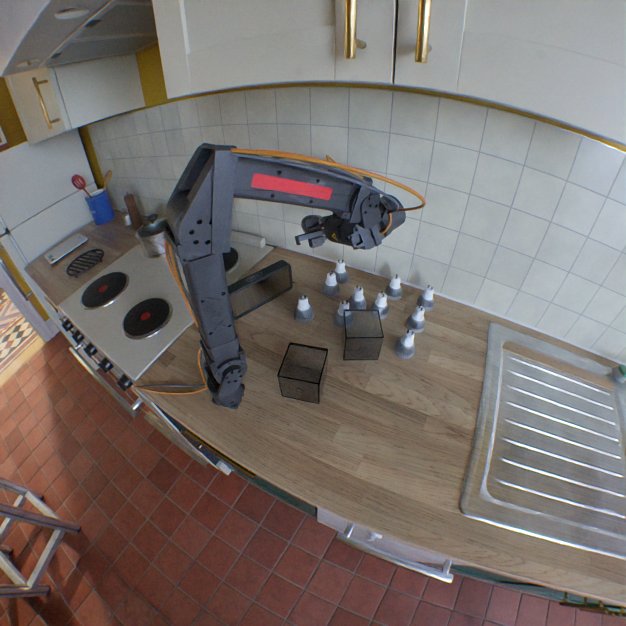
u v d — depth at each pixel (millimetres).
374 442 479
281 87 581
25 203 915
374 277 818
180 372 593
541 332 644
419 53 190
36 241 1029
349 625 721
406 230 692
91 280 858
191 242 289
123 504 1052
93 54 490
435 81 230
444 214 613
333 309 727
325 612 766
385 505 395
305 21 242
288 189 339
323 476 438
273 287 735
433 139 515
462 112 447
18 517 619
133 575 812
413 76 237
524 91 190
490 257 615
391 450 466
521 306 641
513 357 595
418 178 590
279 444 482
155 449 1291
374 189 288
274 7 240
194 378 583
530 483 384
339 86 526
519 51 168
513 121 404
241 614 751
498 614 662
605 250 433
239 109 670
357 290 691
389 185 637
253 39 274
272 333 674
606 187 366
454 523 357
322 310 725
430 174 570
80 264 916
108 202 1192
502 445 448
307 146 667
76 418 1365
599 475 358
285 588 843
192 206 266
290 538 1008
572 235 465
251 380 582
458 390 544
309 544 988
